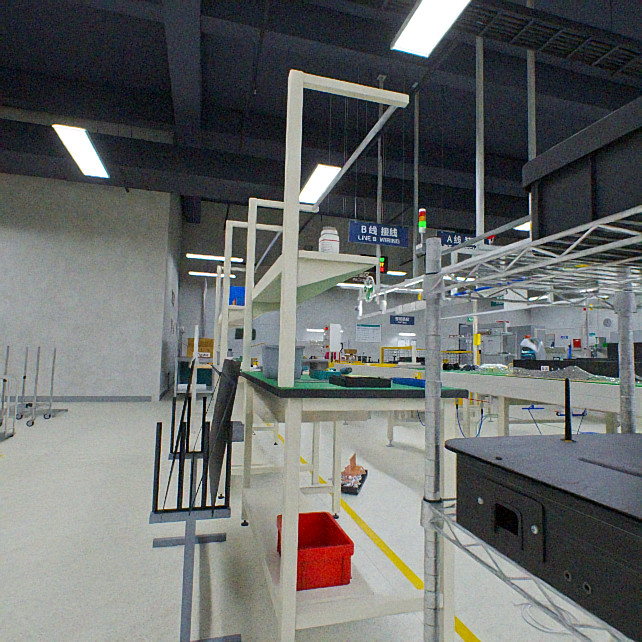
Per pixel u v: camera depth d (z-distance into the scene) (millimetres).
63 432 4556
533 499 464
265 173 6814
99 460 3439
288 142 1258
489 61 6148
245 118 6654
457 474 602
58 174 6599
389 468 3431
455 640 1351
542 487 455
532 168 541
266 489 2207
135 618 1419
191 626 1385
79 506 2419
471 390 2977
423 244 3936
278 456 3736
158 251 7809
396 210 7807
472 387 2968
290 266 1231
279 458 3665
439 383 699
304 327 13198
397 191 7438
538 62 6398
